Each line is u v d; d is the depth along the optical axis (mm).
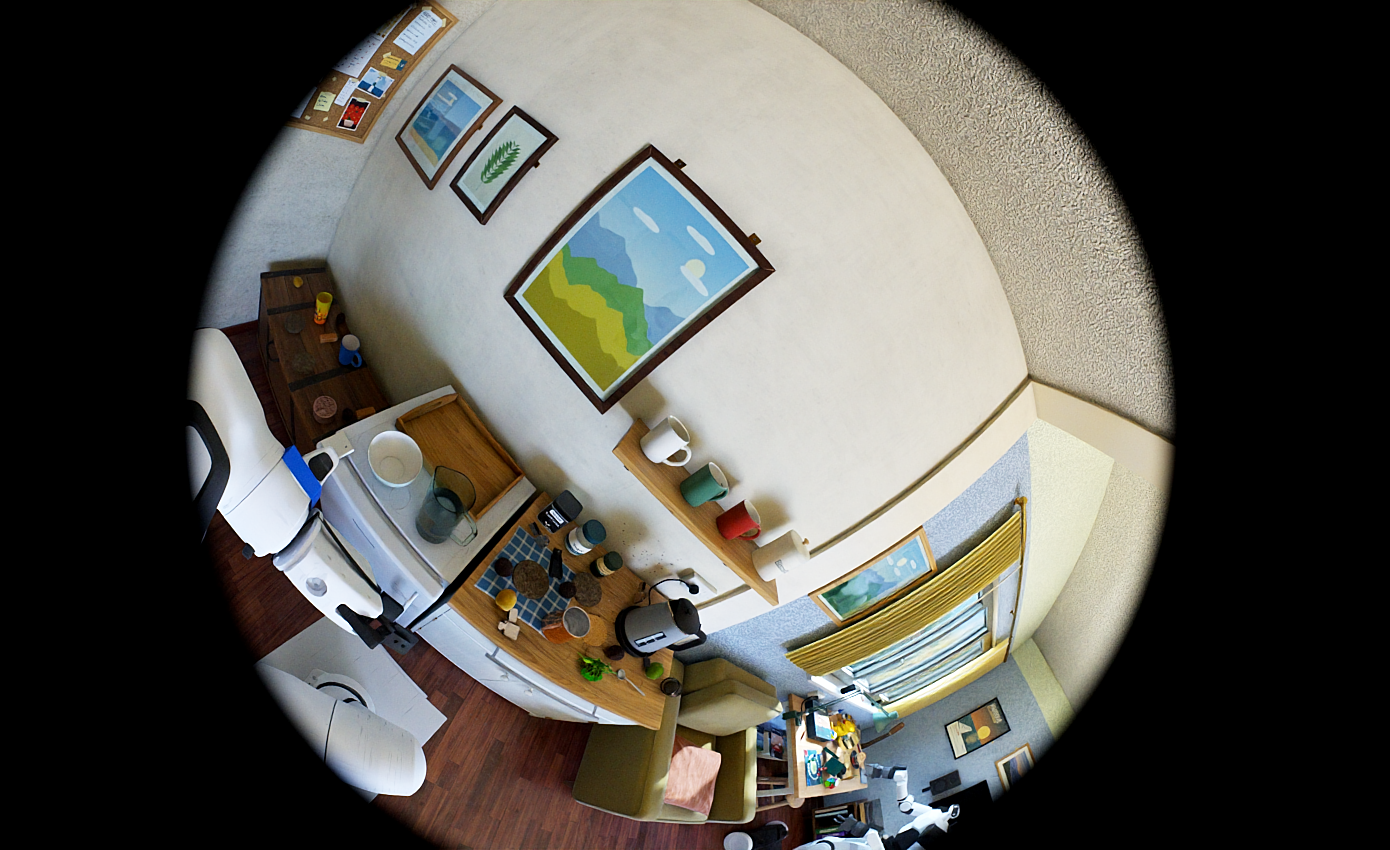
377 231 694
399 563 433
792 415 766
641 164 585
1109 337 208
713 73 463
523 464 932
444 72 416
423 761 115
